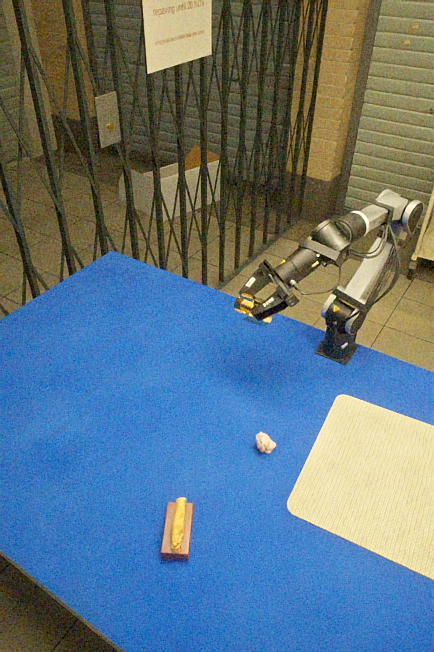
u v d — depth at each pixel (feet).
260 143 8.658
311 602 2.797
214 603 2.789
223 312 4.848
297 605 2.784
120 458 3.533
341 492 3.322
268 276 3.608
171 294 5.075
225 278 9.566
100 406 3.908
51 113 14.280
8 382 4.103
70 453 3.564
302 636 2.664
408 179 10.430
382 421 3.794
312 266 3.419
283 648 2.620
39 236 10.811
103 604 2.782
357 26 9.016
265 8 7.393
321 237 3.384
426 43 8.999
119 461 3.514
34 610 4.980
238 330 4.638
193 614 2.745
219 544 3.052
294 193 11.318
